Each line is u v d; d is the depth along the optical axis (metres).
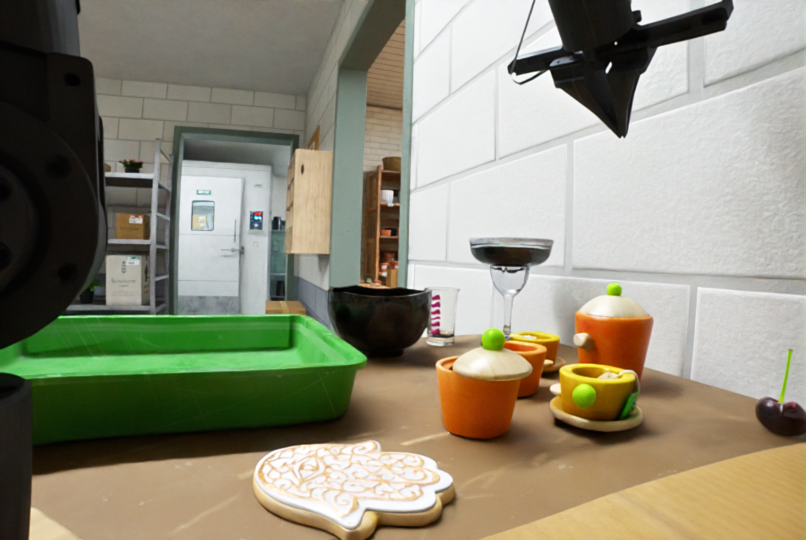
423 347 0.530
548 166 0.626
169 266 3.479
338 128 2.252
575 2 0.268
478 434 0.251
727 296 0.361
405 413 0.299
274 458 0.202
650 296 0.447
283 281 7.832
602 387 0.253
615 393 0.252
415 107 1.158
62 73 0.085
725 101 0.363
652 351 0.441
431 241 1.043
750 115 0.343
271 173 5.647
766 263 0.330
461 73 0.895
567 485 0.196
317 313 2.760
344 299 0.436
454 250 0.924
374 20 1.741
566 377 0.272
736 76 0.354
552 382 0.380
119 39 2.614
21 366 0.334
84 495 0.167
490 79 0.781
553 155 0.614
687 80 0.399
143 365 0.365
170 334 0.414
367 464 0.202
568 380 0.270
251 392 0.248
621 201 0.490
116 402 0.216
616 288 0.366
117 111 3.272
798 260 0.309
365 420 0.283
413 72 1.177
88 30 2.499
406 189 1.189
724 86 0.364
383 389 0.355
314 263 2.924
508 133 0.726
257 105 3.686
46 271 0.084
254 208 5.593
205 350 0.426
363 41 1.938
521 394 0.333
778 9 0.326
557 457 0.227
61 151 0.084
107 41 2.637
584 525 0.135
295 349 0.459
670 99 0.419
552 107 0.611
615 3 0.264
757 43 0.338
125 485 0.177
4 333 0.080
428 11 1.072
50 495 0.166
